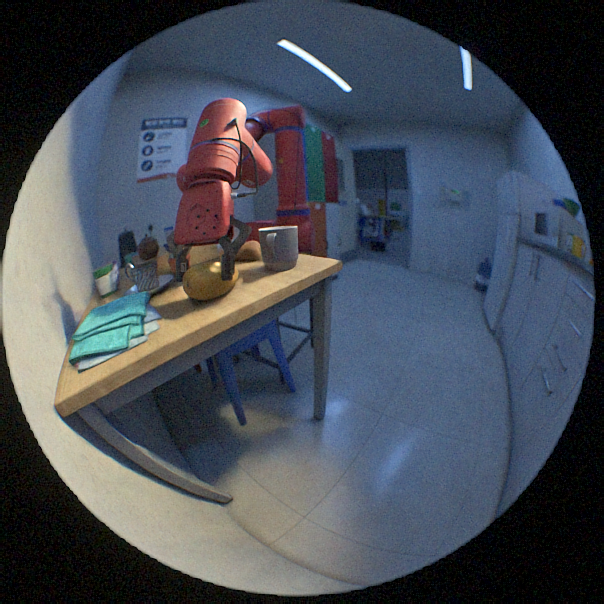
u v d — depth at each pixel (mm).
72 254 263
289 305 412
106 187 665
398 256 3610
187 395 877
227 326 265
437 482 332
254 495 422
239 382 1001
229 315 264
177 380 973
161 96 588
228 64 673
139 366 165
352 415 770
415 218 2441
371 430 676
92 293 432
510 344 683
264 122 583
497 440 331
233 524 260
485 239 1742
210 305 287
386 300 1834
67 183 154
